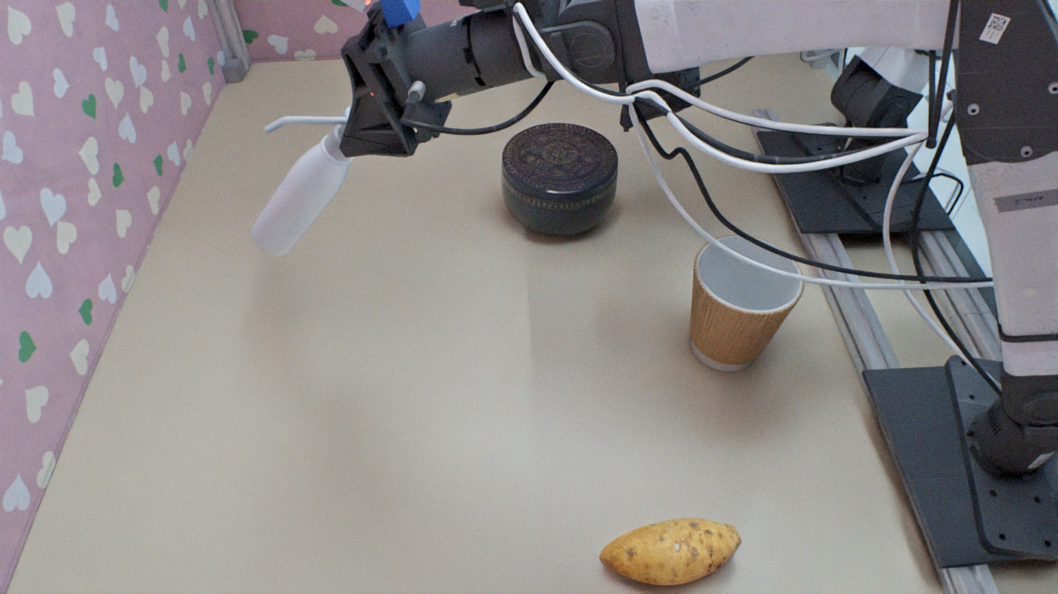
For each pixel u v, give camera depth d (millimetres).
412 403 672
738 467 621
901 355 702
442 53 497
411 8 492
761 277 684
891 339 717
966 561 519
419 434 649
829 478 612
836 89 763
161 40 860
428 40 502
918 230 782
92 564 562
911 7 349
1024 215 403
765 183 891
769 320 611
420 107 523
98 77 716
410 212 859
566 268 792
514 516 594
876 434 641
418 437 647
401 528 587
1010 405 501
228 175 915
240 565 564
